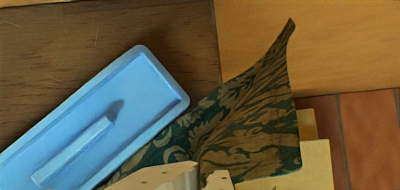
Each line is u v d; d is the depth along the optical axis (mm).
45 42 403
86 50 405
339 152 1193
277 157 204
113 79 385
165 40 411
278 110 238
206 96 407
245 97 293
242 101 288
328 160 1058
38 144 375
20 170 372
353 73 937
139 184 193
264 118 235
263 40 612
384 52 771
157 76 388
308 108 1198
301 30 585
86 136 363
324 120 1198
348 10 526
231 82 413
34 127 361
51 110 398
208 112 406
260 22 533
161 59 409
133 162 385
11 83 397
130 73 387
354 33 629
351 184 1188
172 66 409
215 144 223
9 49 400
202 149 230
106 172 361
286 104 240
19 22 403
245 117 246
